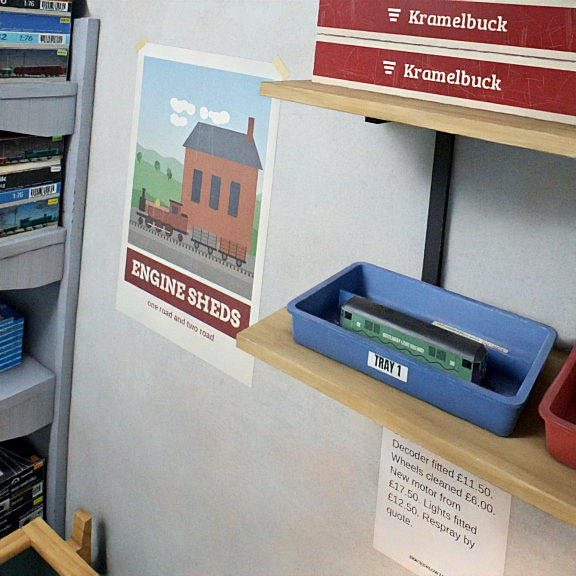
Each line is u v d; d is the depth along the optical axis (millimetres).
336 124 926
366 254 892
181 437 1115
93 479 1271
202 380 1085
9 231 1193
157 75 1166
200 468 1086
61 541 1161
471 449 538
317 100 631
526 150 759
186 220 1114
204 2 1096
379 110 588
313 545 941
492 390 610
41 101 1202
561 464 531
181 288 1118
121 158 1229
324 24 720
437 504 821
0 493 1223
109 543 1241
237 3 1049
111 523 1236
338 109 616
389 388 617
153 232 1166
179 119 1129
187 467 1105
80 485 1299
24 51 1189
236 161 1044
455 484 806
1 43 1154
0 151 1162
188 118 1115
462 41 627
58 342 1295
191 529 1099
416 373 598
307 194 956
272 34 1003
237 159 1042
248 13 1034
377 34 681
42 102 1204
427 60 648
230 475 1043
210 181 1079
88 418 1282
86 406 1286
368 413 591
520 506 759
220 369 1058
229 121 1055
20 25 1180
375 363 623
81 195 1283
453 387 577
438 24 641
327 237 933
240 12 1045
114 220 1239
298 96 646
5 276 1178
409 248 851
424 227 838
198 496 1088
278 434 983
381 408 584
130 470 1200
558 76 576
